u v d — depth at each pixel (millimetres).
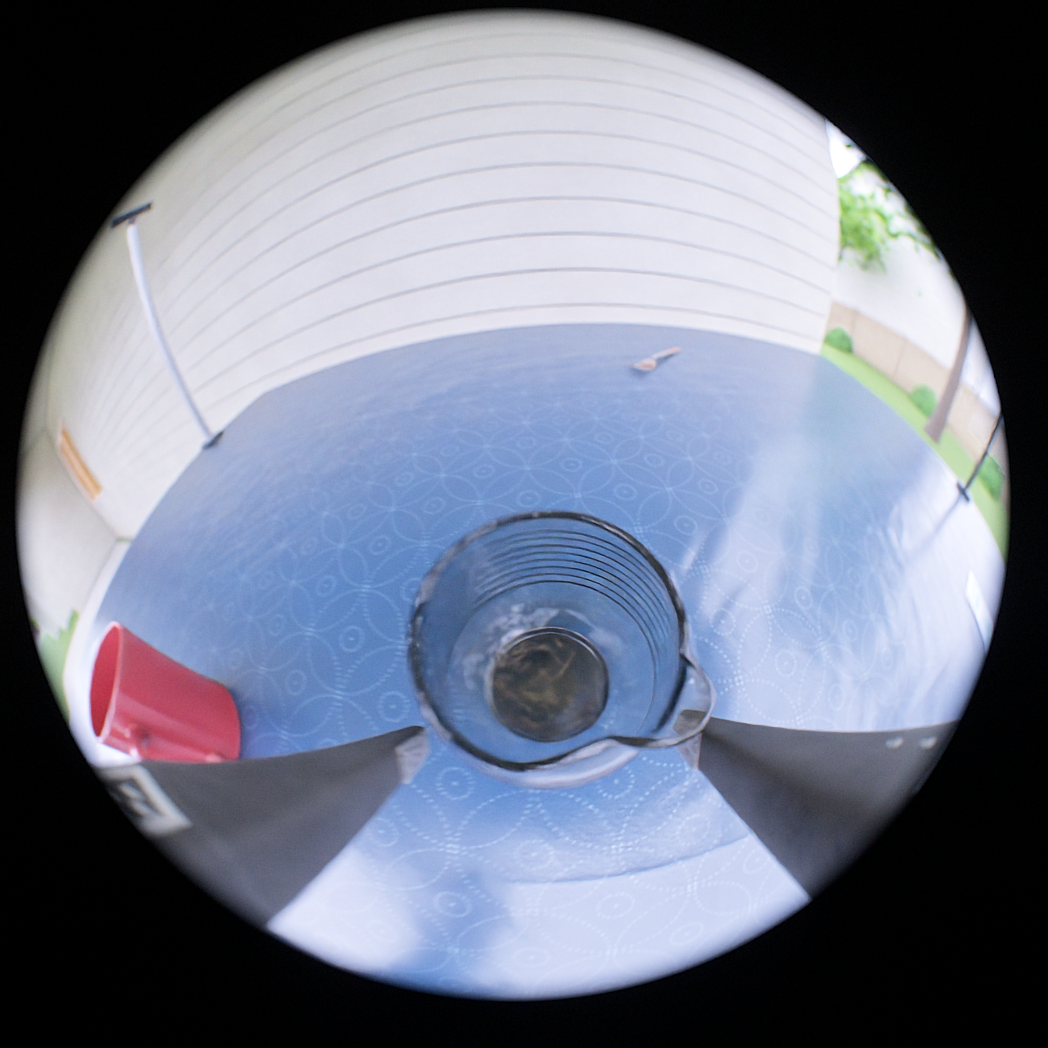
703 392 327
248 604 174
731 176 338
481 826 80
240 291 578
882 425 259
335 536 218
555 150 398
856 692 71
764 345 532
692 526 186
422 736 69
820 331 633
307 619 165
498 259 657
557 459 252
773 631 122
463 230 588
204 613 166
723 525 182
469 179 470
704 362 409
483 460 263
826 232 324
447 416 333
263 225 432
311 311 708
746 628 128
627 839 67
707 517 189
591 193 494
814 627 113
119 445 880
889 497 157
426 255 635
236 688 123
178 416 877
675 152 336
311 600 176
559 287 717
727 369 389
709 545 172
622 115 272
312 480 281
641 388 339
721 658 121
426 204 517
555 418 301
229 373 799
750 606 137
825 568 137
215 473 362
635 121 281
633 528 192
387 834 74
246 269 527
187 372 732
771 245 472
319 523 231
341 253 588
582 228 578
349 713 122
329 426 375
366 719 120
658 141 320
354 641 154
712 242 536
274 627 160
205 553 221
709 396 318
